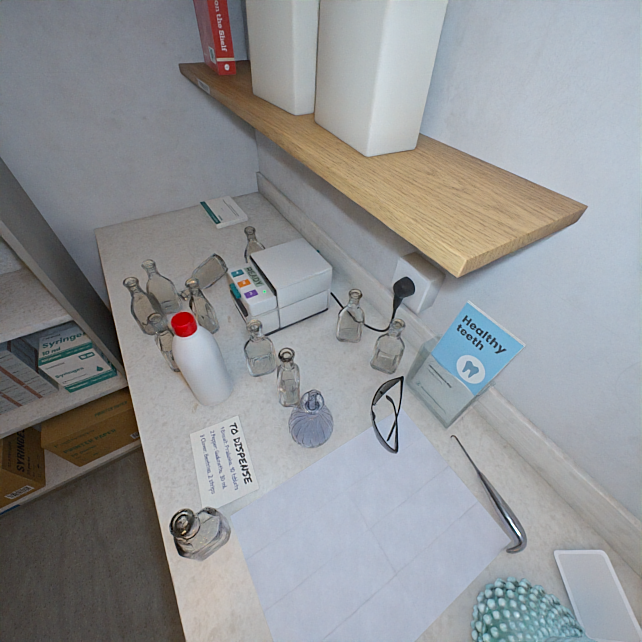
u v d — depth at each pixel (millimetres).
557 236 360
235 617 373
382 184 337
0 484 1041
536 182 358
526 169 362
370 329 693
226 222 946
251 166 1053
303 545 422
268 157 971
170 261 829
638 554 403
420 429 540
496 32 337
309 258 642
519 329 447
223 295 748
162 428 524
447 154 406
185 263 825
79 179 828
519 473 497
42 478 1171
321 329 687
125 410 1139
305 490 468
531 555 425
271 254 646
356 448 513
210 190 1032
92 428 1110
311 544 423
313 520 442
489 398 526
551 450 459
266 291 598
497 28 335
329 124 437
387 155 395
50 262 736
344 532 434
